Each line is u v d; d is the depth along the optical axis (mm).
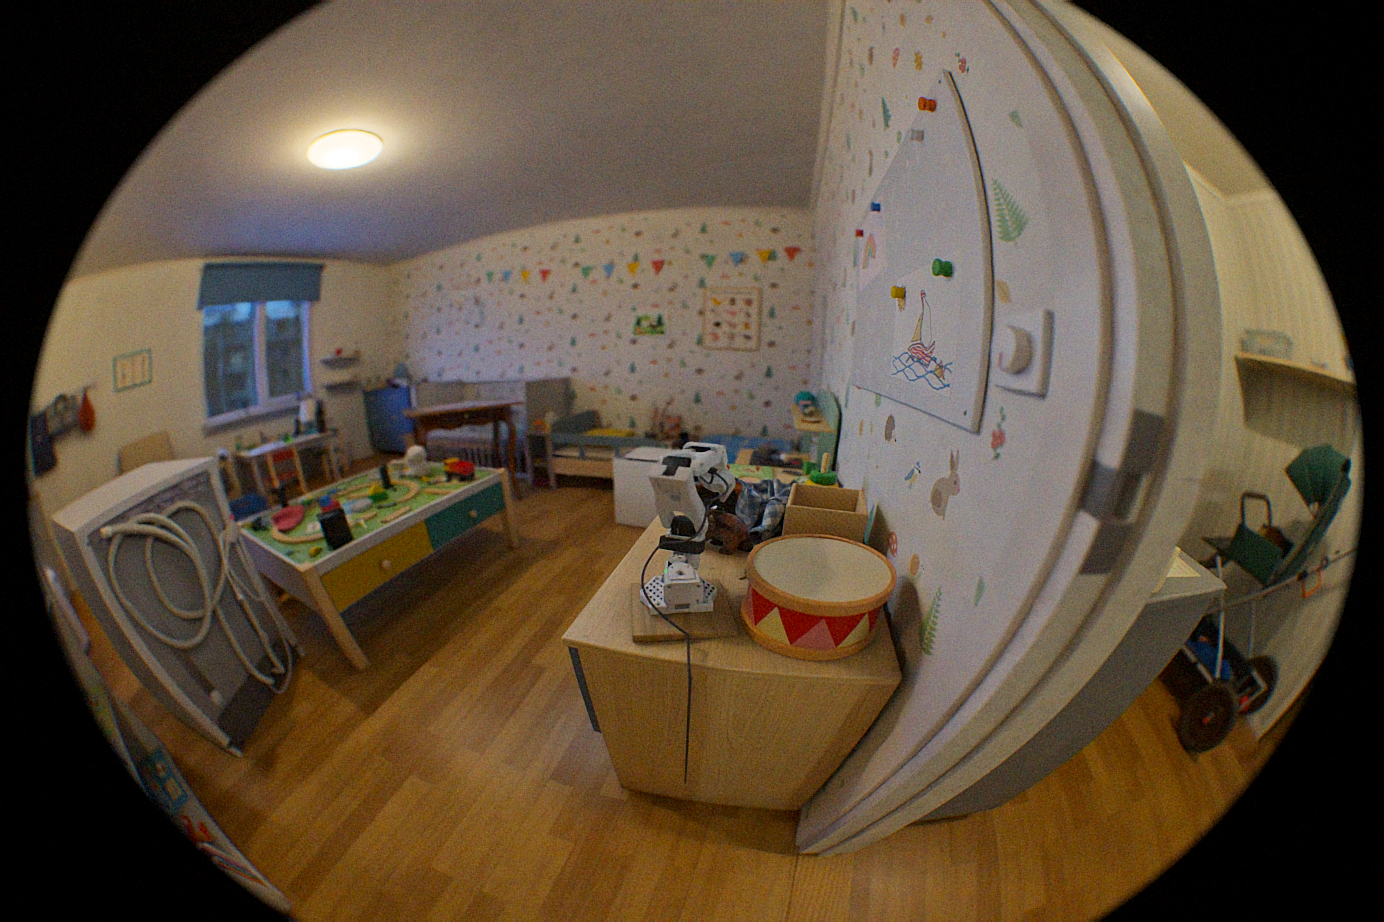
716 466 651
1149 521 148
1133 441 146
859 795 369
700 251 2710
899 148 438
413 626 1196
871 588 449
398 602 1320
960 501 391
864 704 432
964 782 288
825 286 1869
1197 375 107
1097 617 178
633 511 2177
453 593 1450
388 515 1216
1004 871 245
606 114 1153
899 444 644
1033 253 217
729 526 711
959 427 408
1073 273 164
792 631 449
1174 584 233
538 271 2988
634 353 3105
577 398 3338
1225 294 423
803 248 2555
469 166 1474
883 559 515
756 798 603
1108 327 149
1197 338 99
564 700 976
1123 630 185
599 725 564
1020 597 229
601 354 3159
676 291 2863
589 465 2642
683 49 668
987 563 309
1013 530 260
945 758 270
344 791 431
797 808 607
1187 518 145
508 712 894
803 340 2819
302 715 616
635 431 3341
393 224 2062
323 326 2655
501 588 1534
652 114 1181
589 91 935
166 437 1142
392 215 1886
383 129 813
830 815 426
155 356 927
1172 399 127
